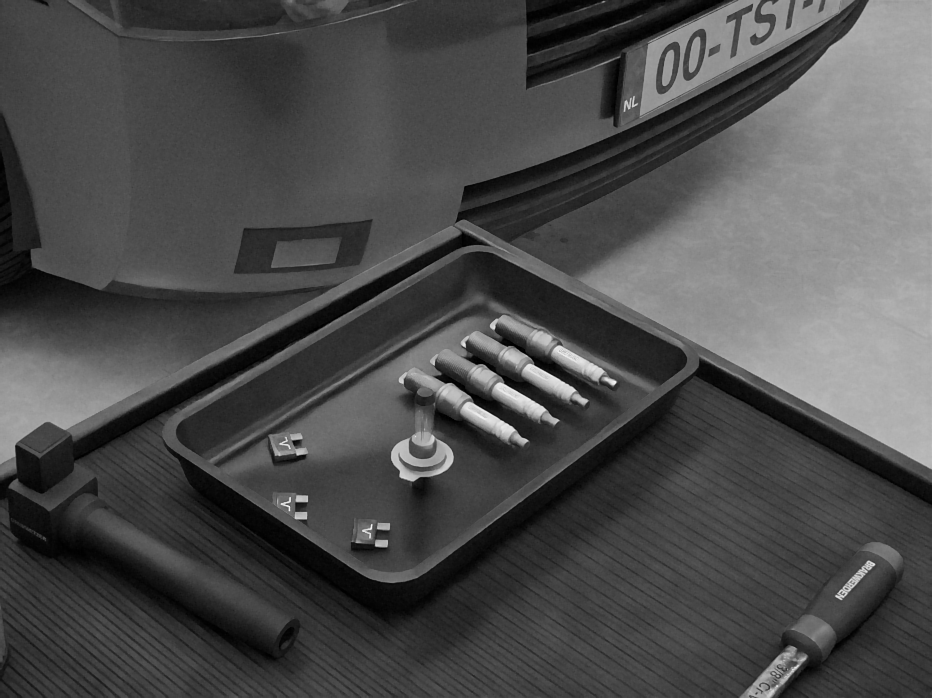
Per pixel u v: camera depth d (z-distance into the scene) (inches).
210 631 34.01
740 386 40.72
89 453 38.10
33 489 34.87
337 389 40.08
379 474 37.76
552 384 39.79
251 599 33.44
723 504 37.76
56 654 33.33
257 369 38.52
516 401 39.24
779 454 39.23
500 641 34.17
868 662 34.20
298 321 41.72
